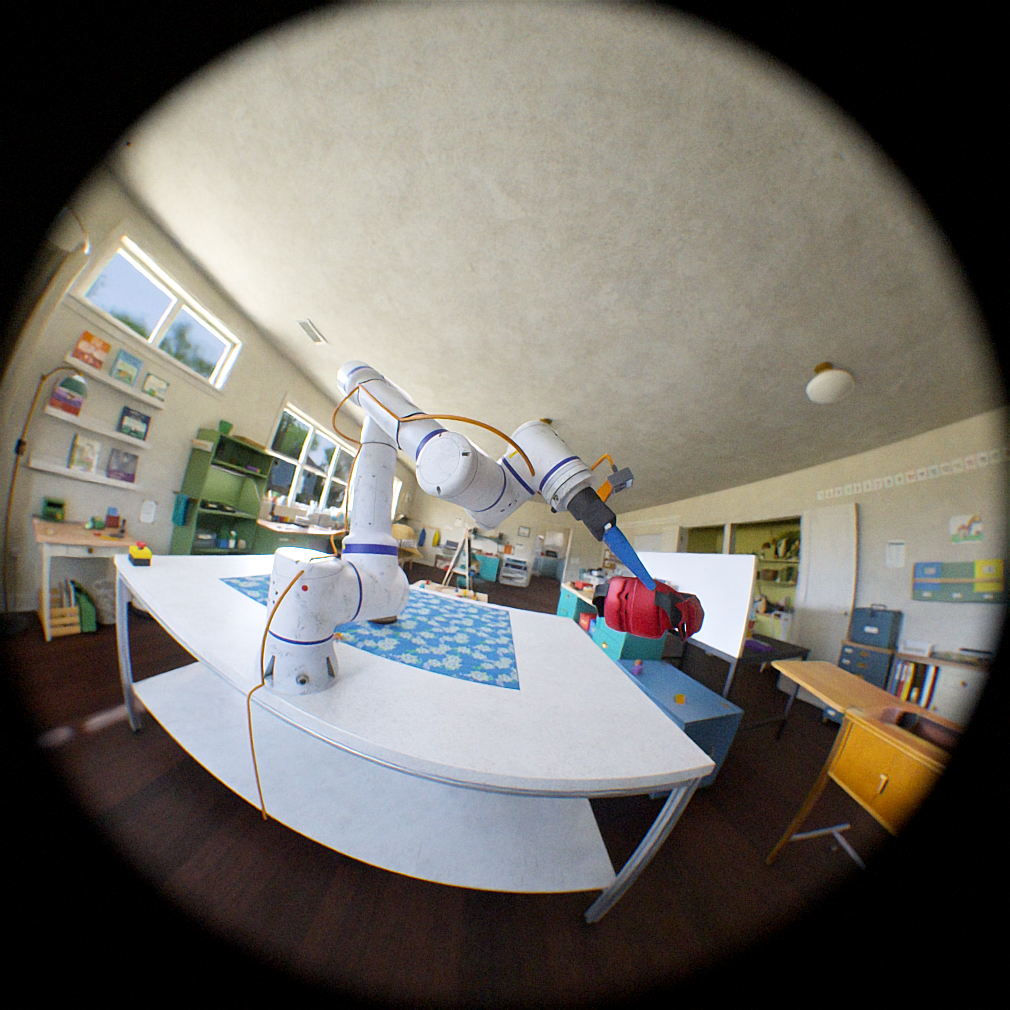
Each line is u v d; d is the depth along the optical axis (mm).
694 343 1253
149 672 559
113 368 571
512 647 949
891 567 824
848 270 346
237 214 621
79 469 473
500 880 301
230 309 1333
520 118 394
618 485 418
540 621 1398
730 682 1006
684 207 562
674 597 340
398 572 687
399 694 501
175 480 1277
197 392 1318
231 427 1615
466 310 1495
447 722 443
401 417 468
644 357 1536
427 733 395
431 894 292
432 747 359
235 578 757
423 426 441
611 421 2515
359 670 546
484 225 892
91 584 555
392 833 401
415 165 596
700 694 1036
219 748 404
